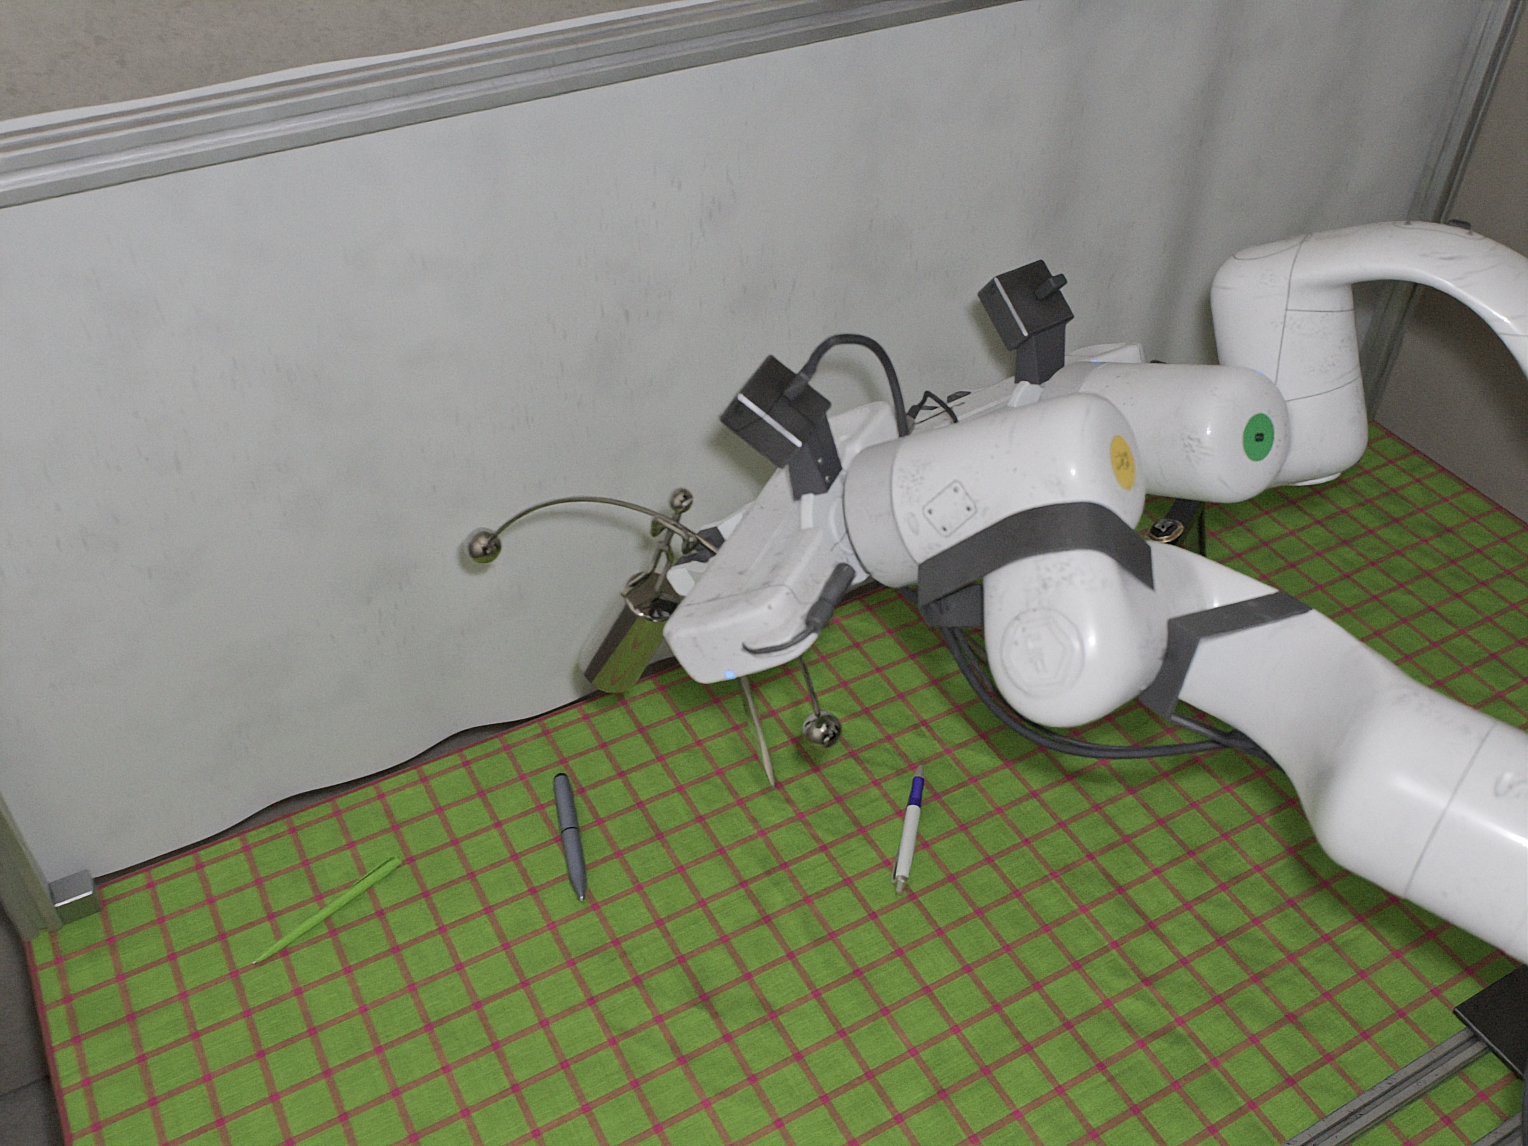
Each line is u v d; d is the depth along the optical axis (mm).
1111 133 1256
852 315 1231
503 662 1266
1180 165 1318
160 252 900
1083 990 1117
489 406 1091
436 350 1042
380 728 1239
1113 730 1323
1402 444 1667
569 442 1156
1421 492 1599
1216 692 716
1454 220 786
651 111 1014
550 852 1207
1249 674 701
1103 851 1218
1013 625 649
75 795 1117
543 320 1073
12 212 845
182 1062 1058
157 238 894
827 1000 1107
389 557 1140
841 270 1193
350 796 1248
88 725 1083
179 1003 1094
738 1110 1038
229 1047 1068
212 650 1110
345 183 938
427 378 1055
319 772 1242
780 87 1055
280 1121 1025
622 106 1002
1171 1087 1058
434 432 1087
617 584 1286
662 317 1129
